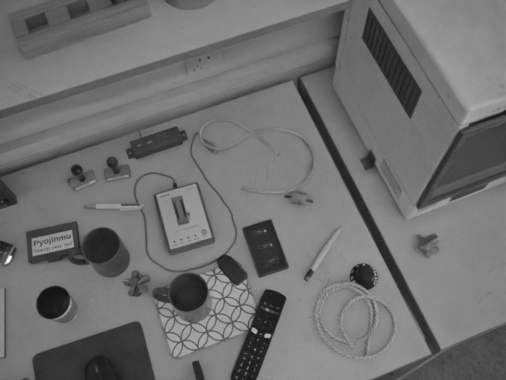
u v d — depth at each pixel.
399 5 0.999
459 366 1.908
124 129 1.431
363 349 1.200
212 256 1.289
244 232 1.300
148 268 1.278
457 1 0.999
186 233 1.280
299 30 1.353
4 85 0.859
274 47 1.373
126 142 1.416
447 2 0.998
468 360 1.916
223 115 1.446
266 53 1.382
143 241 1.306
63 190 1.362
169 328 1.218
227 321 1.223
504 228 1.312
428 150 1.077
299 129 1.427
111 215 1.333
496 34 0.967
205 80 1.371
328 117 1.441
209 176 1.374
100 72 0.867
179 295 1.245
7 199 1.205
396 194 1.300
